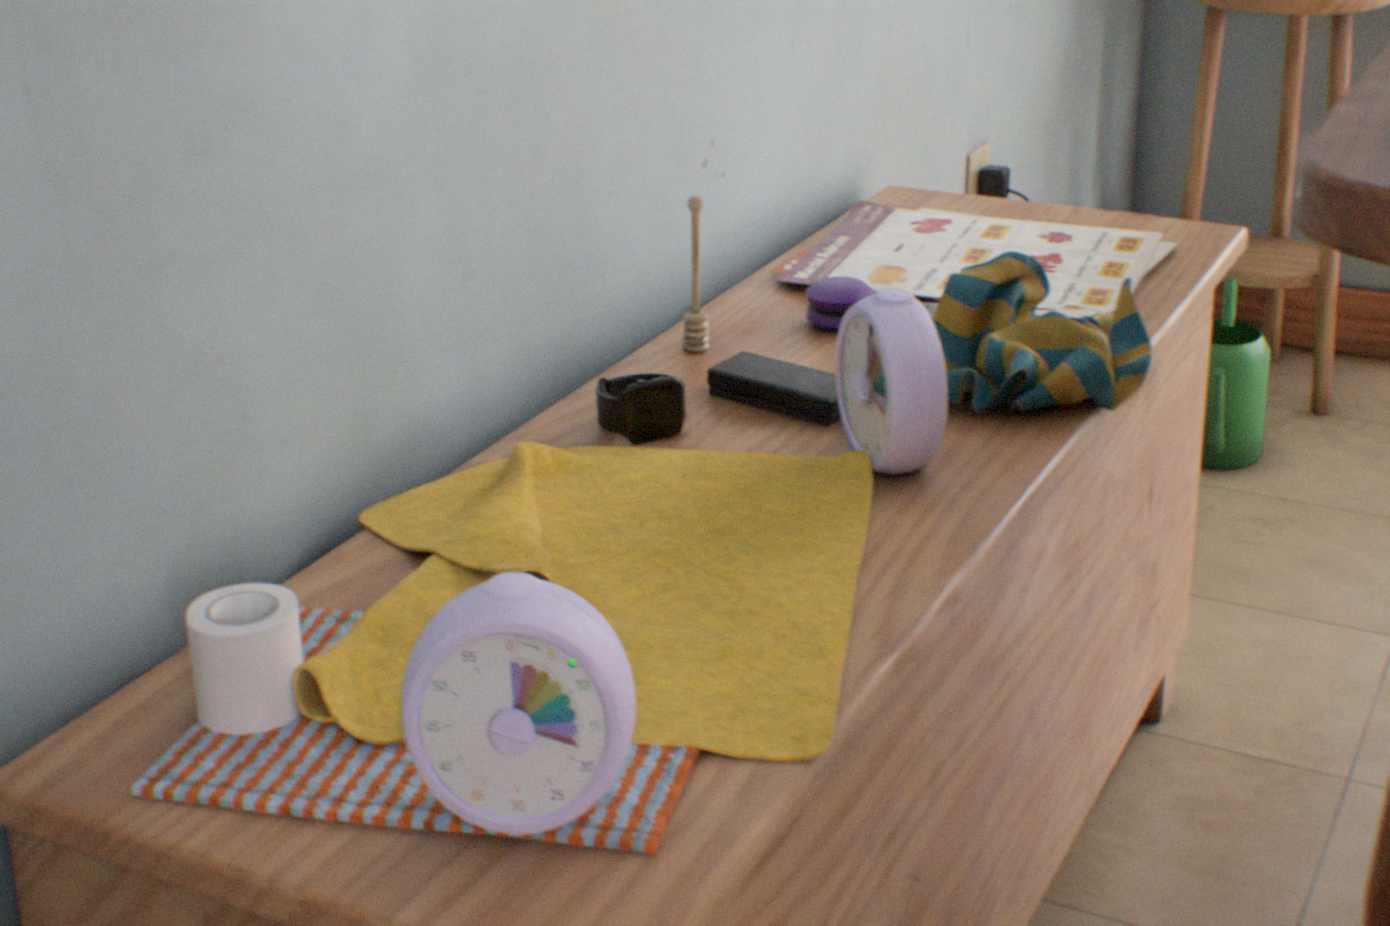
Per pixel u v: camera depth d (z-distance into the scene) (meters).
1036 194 2.468
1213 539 2.261
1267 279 2.570
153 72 0.998
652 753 0.927
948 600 1.089
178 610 1.076
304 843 0.869
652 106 1.496
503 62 1.296
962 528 1.165
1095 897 1.622
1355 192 0.663
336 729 0.952
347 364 1.186
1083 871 1.656
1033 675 1.377
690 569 1.114
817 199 1.820
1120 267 1.613
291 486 1.153
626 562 1.124
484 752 0.852
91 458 0.997
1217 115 2.827
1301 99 2.763
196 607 0.957
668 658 1.008
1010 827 1.379
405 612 1.046
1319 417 2.608
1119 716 1.662
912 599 1.080
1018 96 2.340
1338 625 2.060
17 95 0.918
